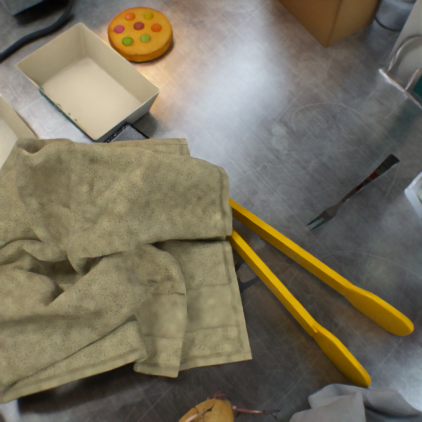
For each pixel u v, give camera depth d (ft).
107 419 1.503
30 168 1.488
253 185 1.864
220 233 1.629
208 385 1.551
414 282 1.712
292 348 1.606
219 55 2.138
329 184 1.873
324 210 1.819
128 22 2.147
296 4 2.187
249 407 1.526
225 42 2.171
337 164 1.912
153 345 1.553
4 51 2.094
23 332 1.450
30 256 1.603
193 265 1.673
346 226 1.799
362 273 1.722
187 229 1.601
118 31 2.116
